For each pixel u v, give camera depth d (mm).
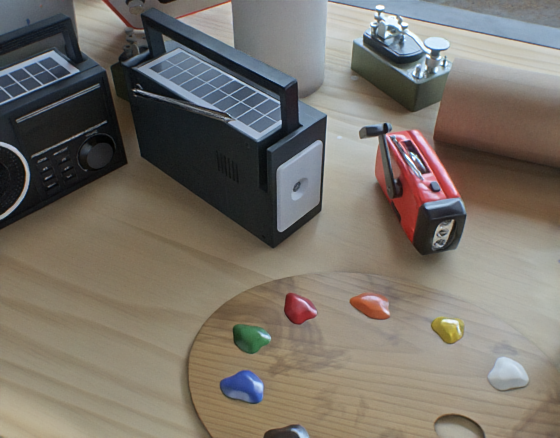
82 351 498
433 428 445
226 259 566
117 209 614
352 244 577
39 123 566
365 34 755
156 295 538
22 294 540
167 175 650
